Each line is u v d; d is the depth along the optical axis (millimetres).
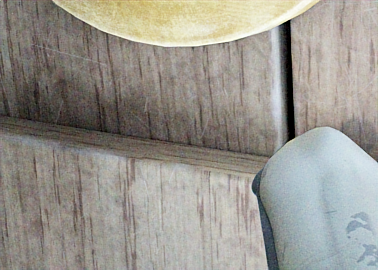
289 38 315
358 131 305
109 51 320
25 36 328
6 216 333
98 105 328
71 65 326
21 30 327
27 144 320
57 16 321
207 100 316
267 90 309
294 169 105
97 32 319
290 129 322
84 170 316
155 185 310
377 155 305
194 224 311
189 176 305
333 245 93
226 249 310
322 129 109
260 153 316
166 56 315
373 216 97
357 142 306
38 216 328
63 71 328
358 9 292
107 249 324
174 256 317
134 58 318
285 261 95
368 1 290
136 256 322
